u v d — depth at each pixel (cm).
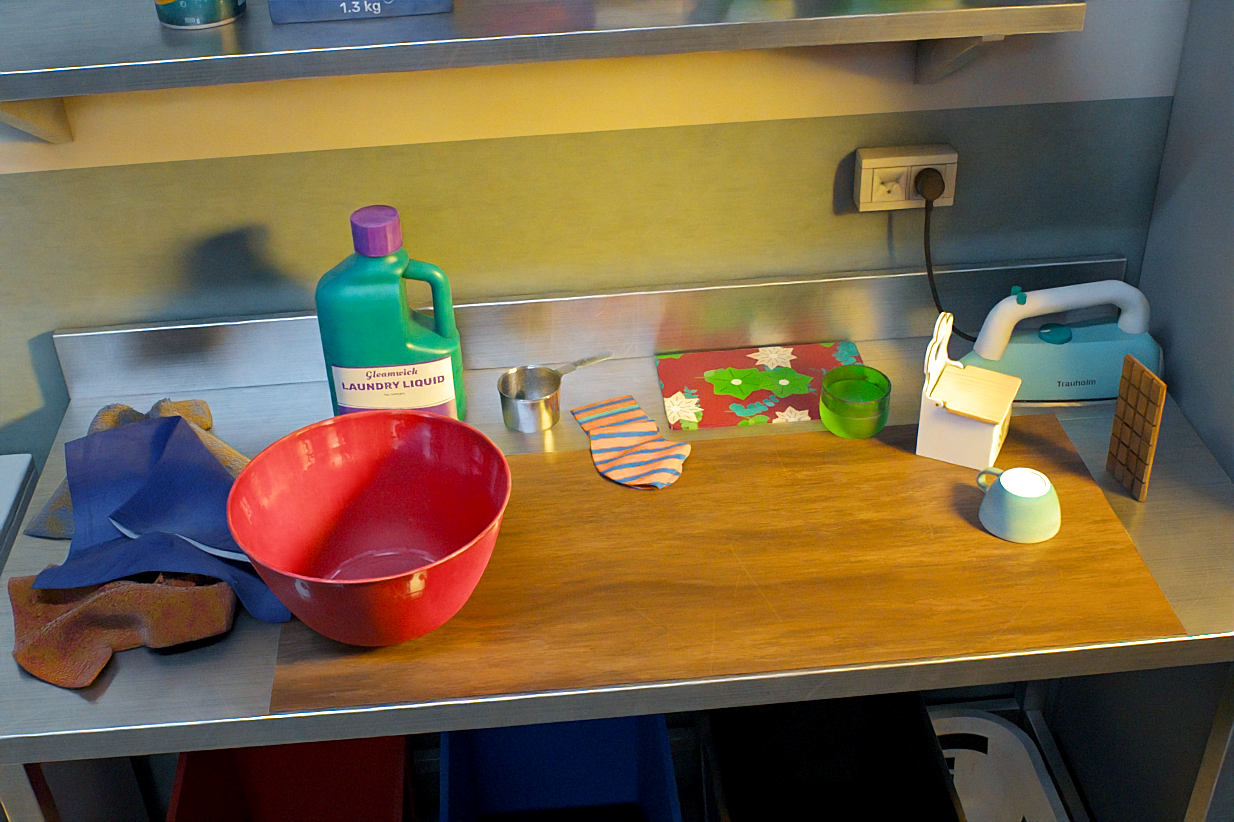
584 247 184.1
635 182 179.6
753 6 146.0
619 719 213.3
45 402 190.3
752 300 187.9
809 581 152.7
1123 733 209.7
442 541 157.2
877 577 152.8
